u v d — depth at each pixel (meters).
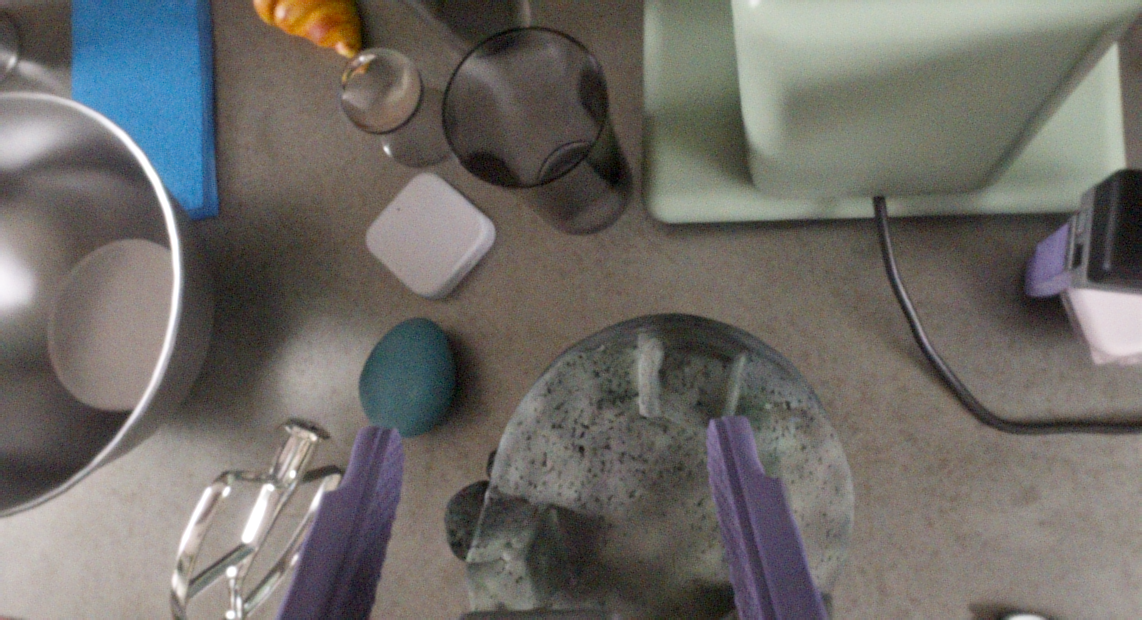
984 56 0.325
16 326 0.667
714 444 0.278
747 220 0.555
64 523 0.656
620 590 0.449
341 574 0.227
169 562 0.633
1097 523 0.511
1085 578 0.508
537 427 0.468
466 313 0.612
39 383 0.662
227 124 0.675
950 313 0.545
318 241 0.645
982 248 0.546
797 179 0.481
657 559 0.441
